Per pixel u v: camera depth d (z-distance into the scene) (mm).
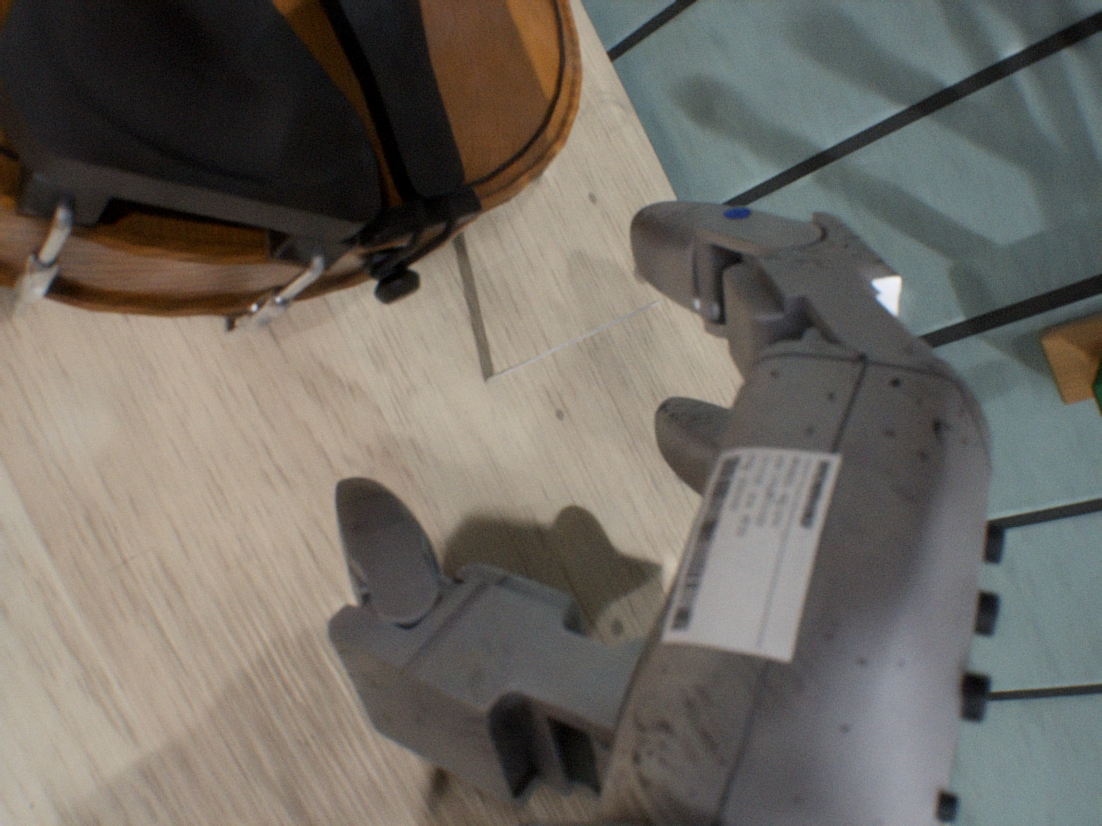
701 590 101
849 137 369
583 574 313
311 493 248
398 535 153
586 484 326
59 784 183
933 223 359
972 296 360
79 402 210
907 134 352
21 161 136
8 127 124
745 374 163
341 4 172
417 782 245
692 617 100
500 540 291
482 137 219
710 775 88
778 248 163
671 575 345
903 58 340
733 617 96
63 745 186
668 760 91
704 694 93
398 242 194
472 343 306
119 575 206
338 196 156
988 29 315
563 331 340
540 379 324
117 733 195
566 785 129
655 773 90
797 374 120
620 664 120
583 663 121
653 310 384
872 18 342
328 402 260
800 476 105
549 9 258
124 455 214
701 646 97
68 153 123
